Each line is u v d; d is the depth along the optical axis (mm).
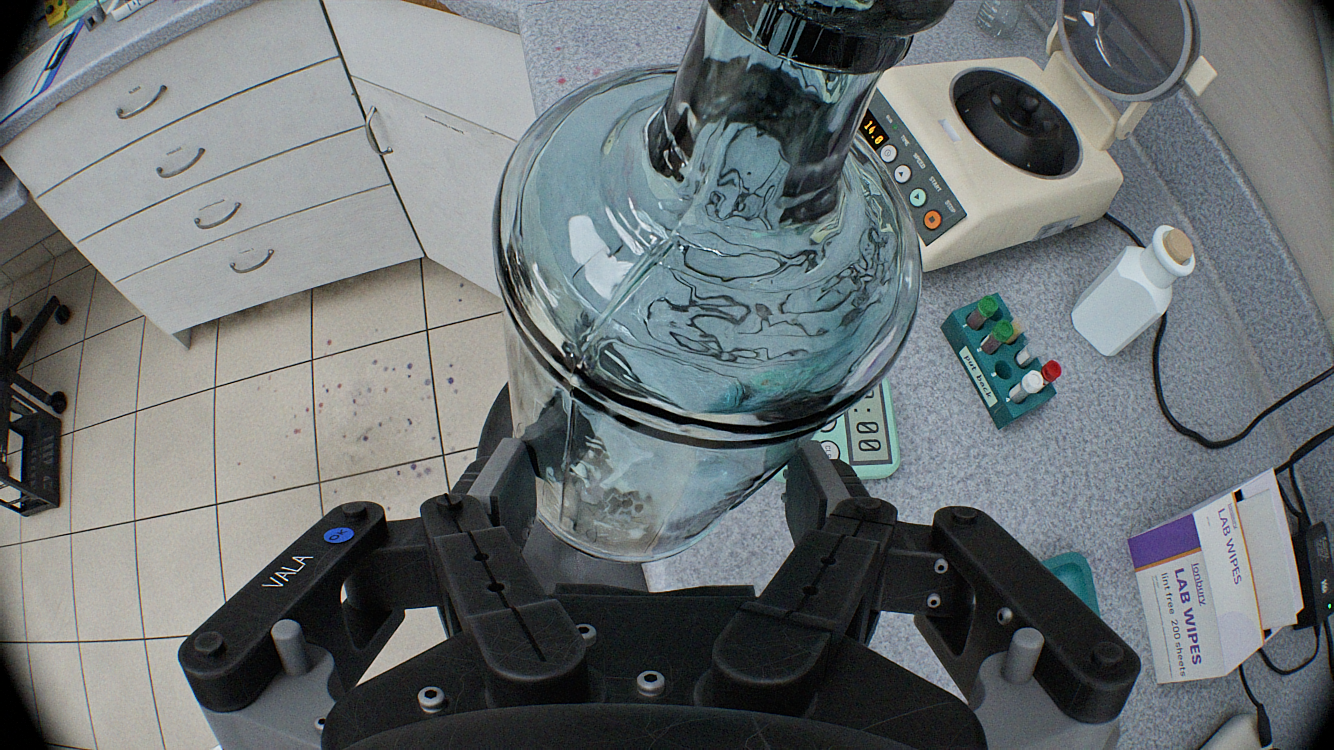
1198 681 352
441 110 871
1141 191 550
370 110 952
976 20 642
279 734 66
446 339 1443
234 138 909
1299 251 404
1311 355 396
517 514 147
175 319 1248
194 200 983
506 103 781
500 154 891
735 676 67
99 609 1084
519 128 814
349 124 996
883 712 70
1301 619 352
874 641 373
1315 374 393
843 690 75
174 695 1037
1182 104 490
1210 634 305
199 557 1185
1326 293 378
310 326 1440
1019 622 86
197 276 1162
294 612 84
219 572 1178
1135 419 443
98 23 648
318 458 1311
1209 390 459
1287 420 436
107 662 1031
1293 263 408
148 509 1213
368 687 71
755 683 66
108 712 975
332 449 1321
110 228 925
